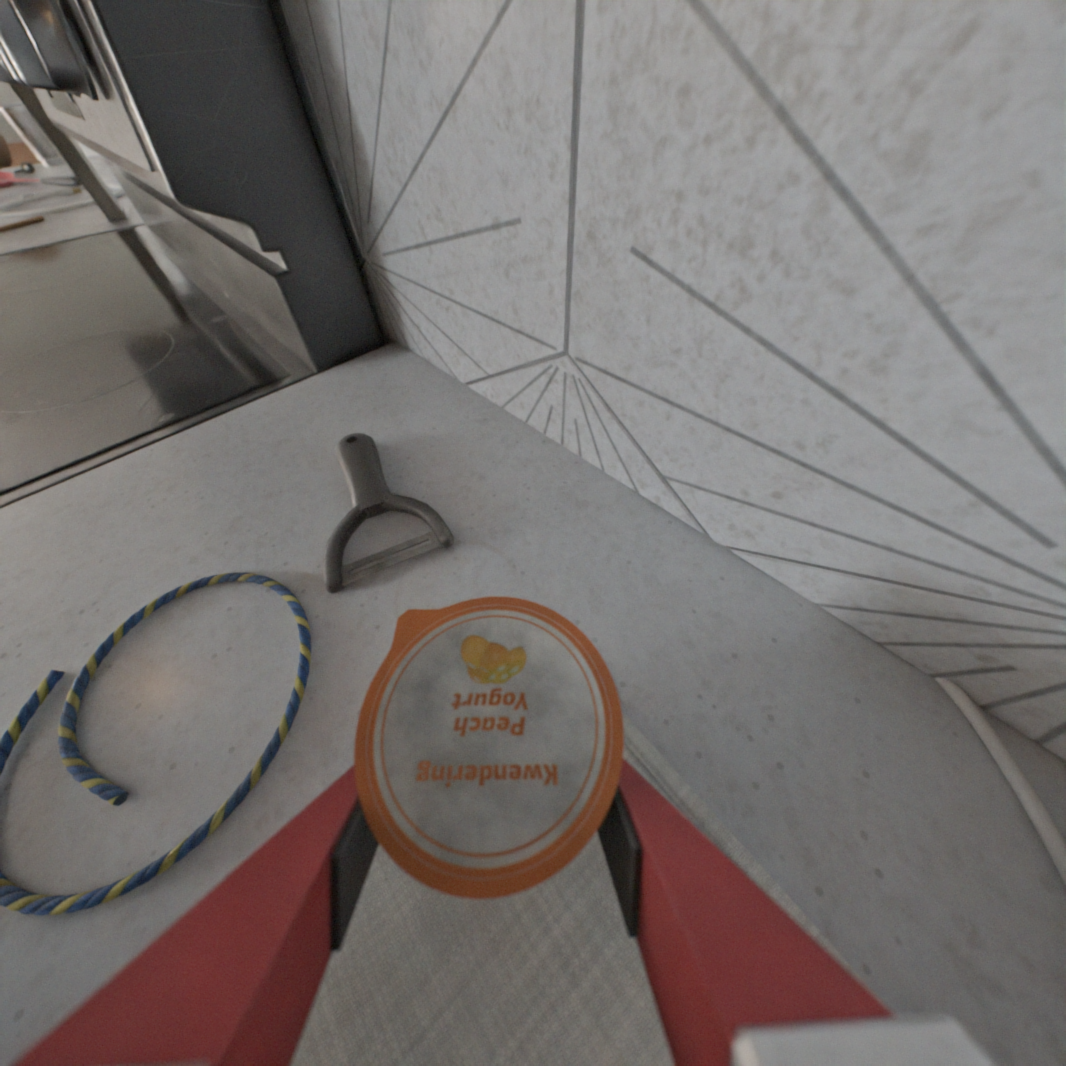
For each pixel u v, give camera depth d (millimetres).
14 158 3084
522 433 280
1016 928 119
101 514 247
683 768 149
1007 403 105
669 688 167
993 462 113
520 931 121
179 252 571
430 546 213
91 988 120
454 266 244
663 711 161
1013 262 91
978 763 146
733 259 132
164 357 376
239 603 202
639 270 158
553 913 123
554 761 91
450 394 315
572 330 203
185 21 205
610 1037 107
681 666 173
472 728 96
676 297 154
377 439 282
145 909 130
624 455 227
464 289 250
